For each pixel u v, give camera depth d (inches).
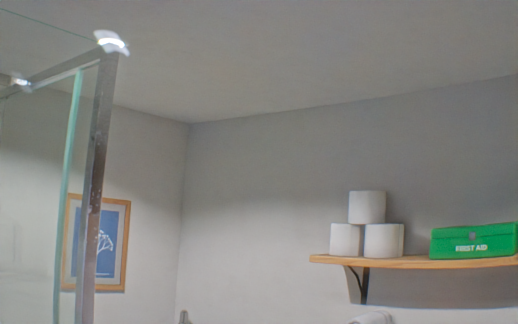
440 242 40.21
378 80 51.07
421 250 47.72
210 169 77.42
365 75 49.70
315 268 57.61
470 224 44.19
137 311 69.29
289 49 43.93
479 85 47.94
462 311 40.92
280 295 60.20
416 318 44.90
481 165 45.31
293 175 64.74
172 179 79.60
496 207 42.39
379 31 37.93
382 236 46.29
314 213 60.38
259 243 65.68
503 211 41.57
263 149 70.13
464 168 46.82
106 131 32.36
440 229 40.71
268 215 65.98
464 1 30.85
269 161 68.65
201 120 80.58
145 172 75.96
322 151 62.26
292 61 47.18
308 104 64.05
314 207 60.66
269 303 61.08
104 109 32.56
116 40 44.63
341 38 40.20
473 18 33.28
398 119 55.05
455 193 46.79
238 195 71.31
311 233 59.77
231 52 46.01
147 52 47.90
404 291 47.44
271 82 55.01
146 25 40.85
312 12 35.67
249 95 61.61
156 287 72.92
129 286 69.39
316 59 46.02
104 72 33.10
